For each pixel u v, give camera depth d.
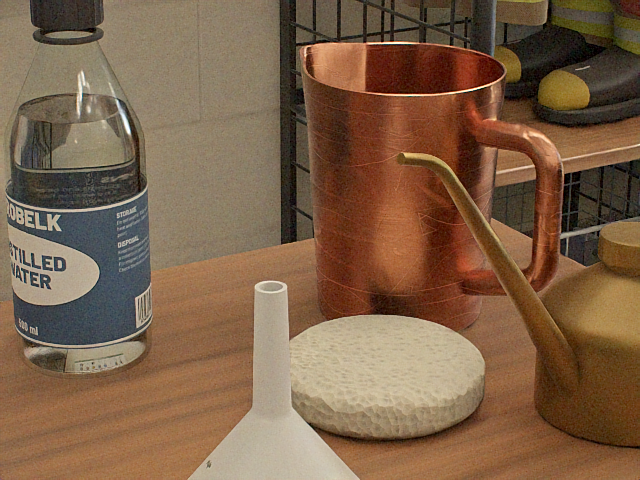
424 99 0.781
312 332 0.789
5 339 0.839
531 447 0.731
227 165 2.590
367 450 0.728
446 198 0.806
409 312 0.828
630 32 2.375
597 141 2.280
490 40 2.070
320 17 2.590
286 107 2.580
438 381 0.739
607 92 2.336
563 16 2.513
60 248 0.764
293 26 2.525
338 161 0.808
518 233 0.984
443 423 0.736
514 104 2.450
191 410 0.764
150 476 0.706
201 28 2.489
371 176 0.800
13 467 0.713
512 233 0.984
